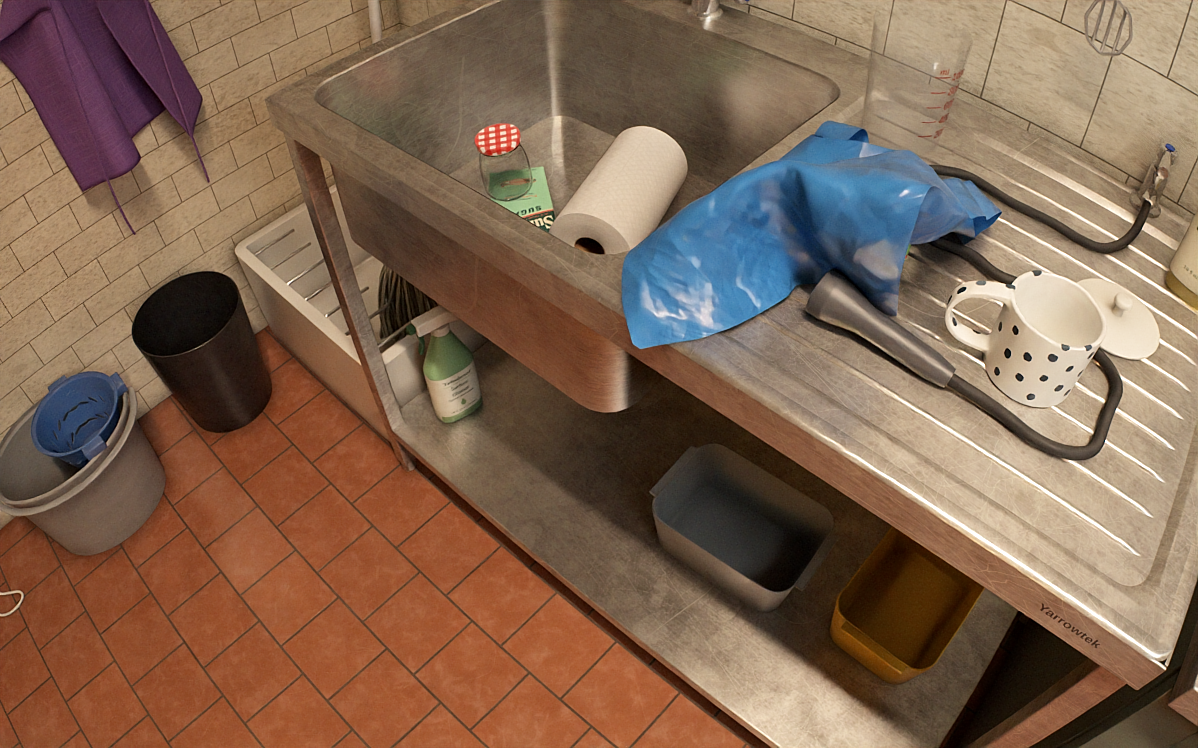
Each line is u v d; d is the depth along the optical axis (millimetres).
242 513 1583
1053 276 621
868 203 581
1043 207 814
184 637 1390
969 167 861
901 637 1225
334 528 1562
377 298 1962
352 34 1680
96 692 1295
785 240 689
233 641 1391
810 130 892
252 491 1619
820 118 911
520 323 924
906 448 597
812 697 1170
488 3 1147
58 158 1277
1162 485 567
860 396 639
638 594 1300
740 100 1108
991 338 644
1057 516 555
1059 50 814
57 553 1498
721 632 1251
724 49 1070
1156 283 729
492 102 1267
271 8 1482
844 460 598
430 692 1339
